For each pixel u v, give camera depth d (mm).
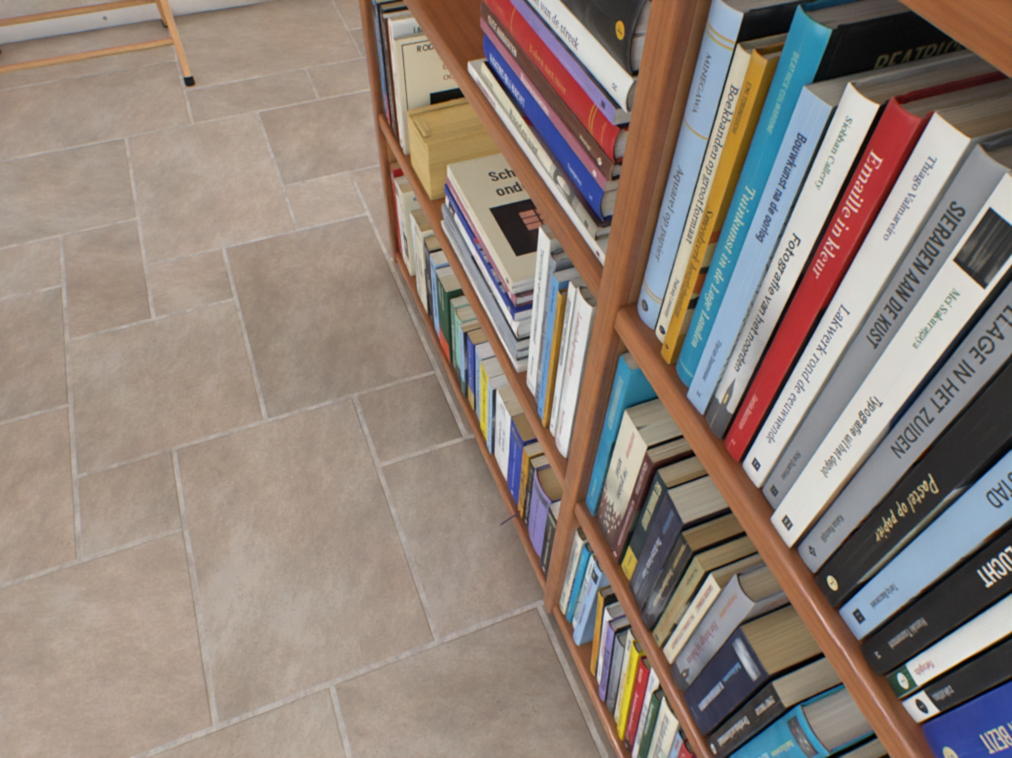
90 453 1312
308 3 2309
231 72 2063
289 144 1869
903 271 325
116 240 1644
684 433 540
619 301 582
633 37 481
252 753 1026
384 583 1178
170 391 1397
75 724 1044
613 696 973
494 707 1068
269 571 1186
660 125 458
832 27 334
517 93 686
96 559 1193
